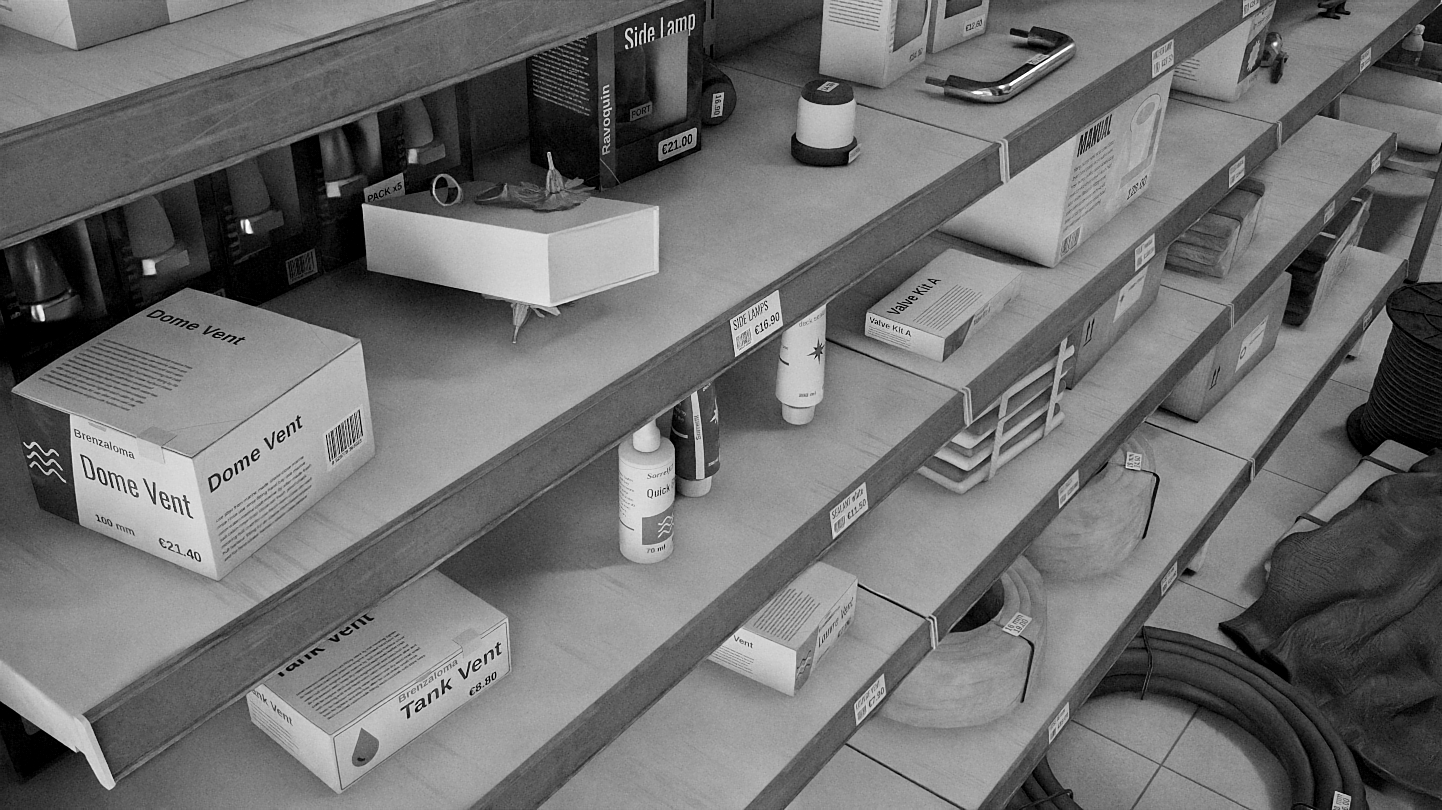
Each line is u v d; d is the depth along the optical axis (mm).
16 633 731
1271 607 2482
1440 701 2298
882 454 1375
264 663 756
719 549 1245
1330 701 2256
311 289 1050
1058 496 1884
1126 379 2115
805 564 1282
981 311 1571
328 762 989
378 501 833
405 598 1091
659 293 1058
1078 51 1551
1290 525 2708
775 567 1244
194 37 653
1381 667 2331
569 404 927
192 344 815
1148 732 2241
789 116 1367
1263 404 2569
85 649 722
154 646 725
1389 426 2867
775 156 1283
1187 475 2374
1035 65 1448
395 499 835
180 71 615
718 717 1510
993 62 1514
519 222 951
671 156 1262
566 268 943
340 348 817
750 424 1414
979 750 1839
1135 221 1838
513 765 1029
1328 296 2929
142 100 583
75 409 758
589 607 1176
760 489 1322
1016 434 1918
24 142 551
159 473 742
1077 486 1928
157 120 593
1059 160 1650
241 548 778
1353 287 2966
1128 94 1534
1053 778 2049
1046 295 1660
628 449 1180
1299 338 2777
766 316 1067
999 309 1619
